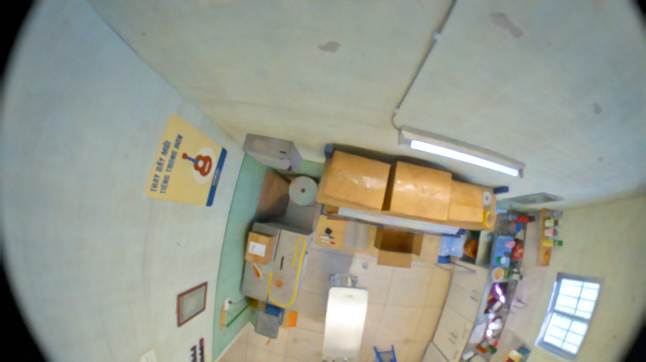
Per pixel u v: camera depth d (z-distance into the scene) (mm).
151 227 659
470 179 1072
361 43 370
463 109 486
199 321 1010
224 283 1412
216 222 1246
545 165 593
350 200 908
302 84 565
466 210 912
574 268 802
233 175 1399
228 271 1479
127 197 518
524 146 536
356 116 695
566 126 335
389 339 2165
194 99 774
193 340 898
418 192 883
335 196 912
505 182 951
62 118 194
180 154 814
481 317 1473
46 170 153
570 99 252
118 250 457
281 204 2416
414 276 2375
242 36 388
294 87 588
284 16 325
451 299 2090
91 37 204
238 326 1716
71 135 242
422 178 899
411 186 890
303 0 284
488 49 274
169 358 607
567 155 449
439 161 924
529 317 1087
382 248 1620
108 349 233
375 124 722
